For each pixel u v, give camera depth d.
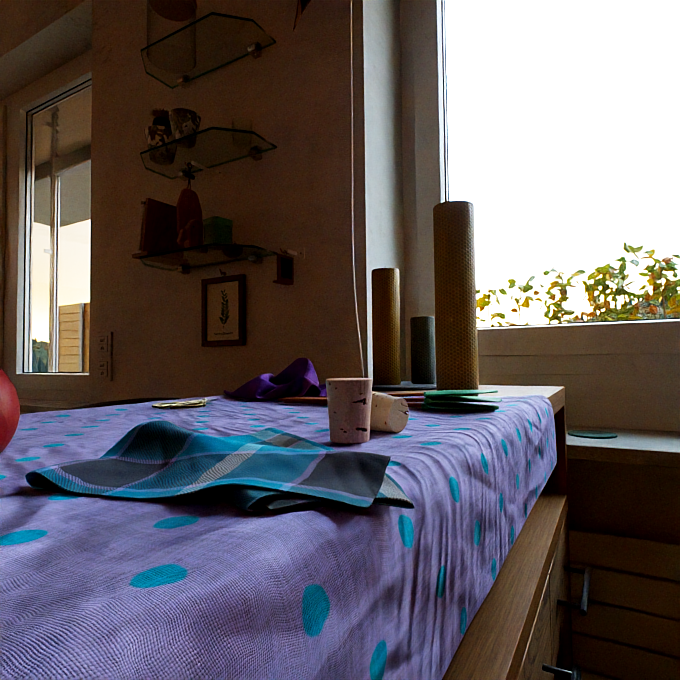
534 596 0.523
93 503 0.186
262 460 0.212
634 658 0.953
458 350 0.667
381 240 1.267
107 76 1.755
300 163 1.297
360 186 1.200
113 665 0.087
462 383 0.665
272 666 0.114
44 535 0.152
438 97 1.343
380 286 0.918
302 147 1.295
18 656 0.083
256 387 0.661
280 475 0.190
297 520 0.153
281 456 0.216
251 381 0.684
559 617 0.729
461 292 0.670
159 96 1.603
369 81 1.230
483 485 0.296
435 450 0.272
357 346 1.192
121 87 1.710
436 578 0.213
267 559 0.129
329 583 0.141
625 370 1.112
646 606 0.945
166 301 1.557
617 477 1.054
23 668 0.081
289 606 0.125
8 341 2.424
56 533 0.153
